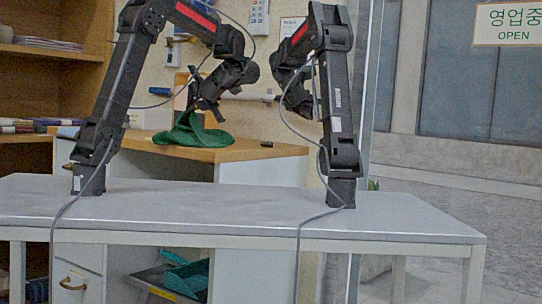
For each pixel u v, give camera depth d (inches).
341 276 63.97
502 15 50.76
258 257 56.01
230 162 50.27
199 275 61.36
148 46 40.94
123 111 39.86
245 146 55.82
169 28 73.59
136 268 64.00
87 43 84.07
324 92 42.53
